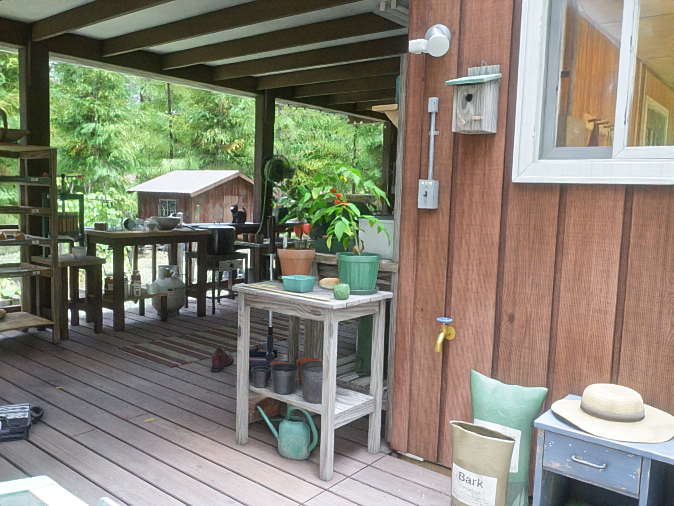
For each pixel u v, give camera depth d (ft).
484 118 7.296
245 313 8.763
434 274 8.302
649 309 6.606
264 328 16.522
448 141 8.044
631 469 5.722
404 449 8.749
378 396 8.700
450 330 8.164
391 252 9.314
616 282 6.807
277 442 9.103
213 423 9.759
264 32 15.359
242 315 8.754
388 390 9.155
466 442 6.790
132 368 12.569
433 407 8.439
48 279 16.102
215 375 12.276
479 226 7.832
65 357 13.213
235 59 18.657
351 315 8.055
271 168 21.540
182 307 17.973
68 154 73.362
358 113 26.216
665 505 6.546
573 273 7.105
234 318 17.772
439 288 8.265
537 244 7.360
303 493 7.586
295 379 8.734
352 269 8.254
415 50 7.757
